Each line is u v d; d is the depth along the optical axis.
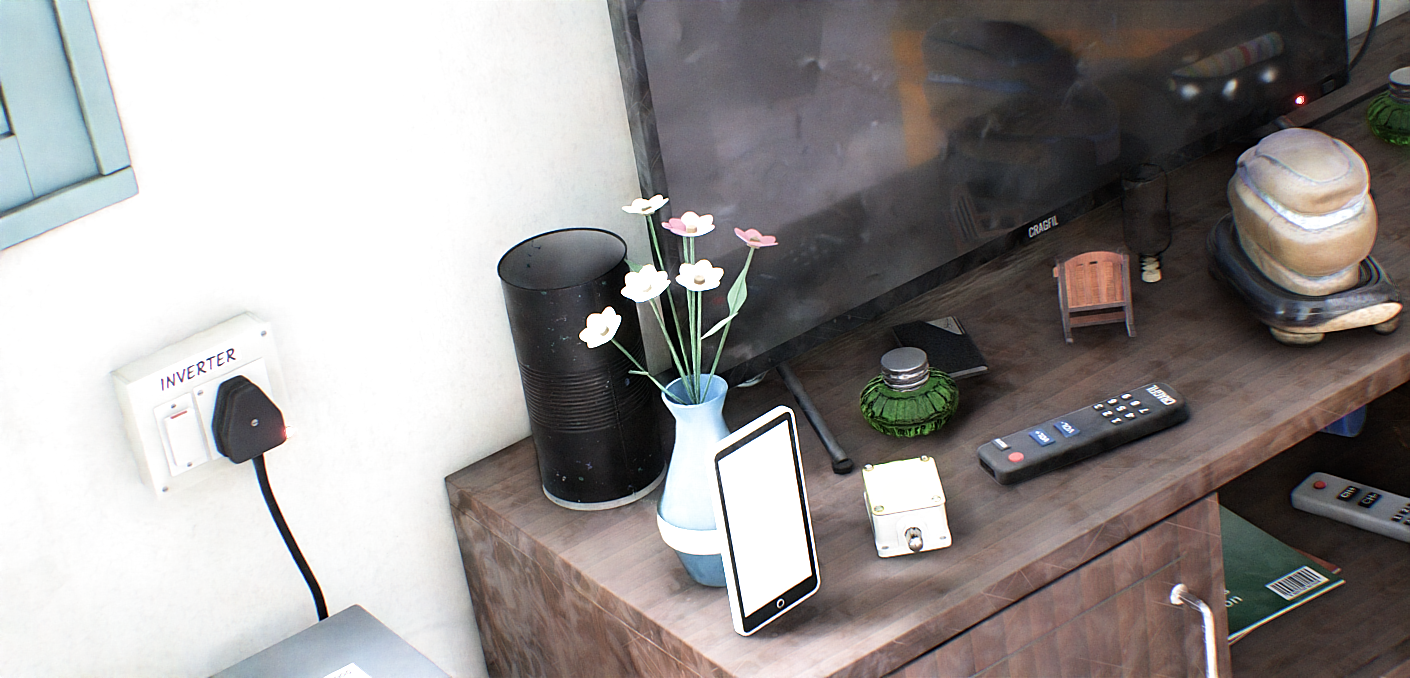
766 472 2.134
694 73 2.242
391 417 2.401
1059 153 2.490
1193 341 2.437
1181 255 2.568
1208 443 2.299
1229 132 2.602
